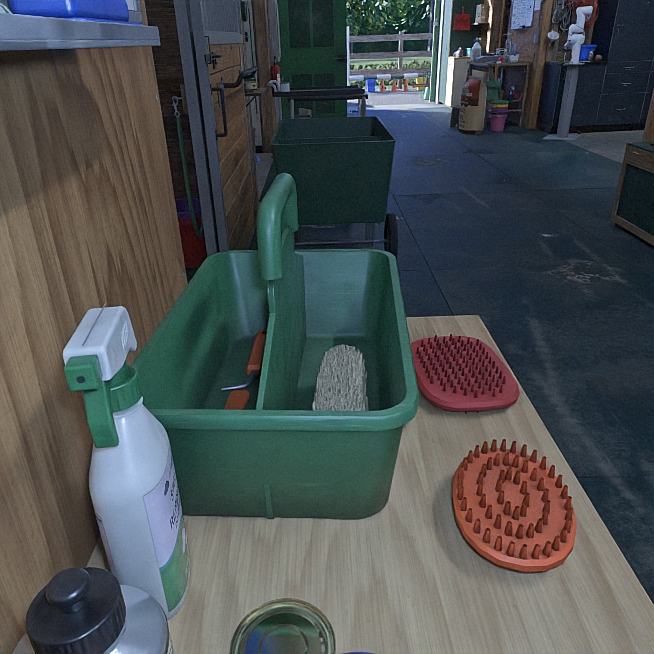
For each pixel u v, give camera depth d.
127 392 0.372
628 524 1.623
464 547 0.488
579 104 7.547
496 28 9.938
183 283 0.837
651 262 3.419
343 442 0.464
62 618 0.307
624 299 2.966
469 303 2.981
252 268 0.803
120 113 0.596
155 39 0.472
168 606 0.425
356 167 2.865
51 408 0.426
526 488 0.497
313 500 0.504
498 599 0.443
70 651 0.297
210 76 2.658
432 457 0.593
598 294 3.032
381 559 0.479
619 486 1.757
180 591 0.435
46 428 0.418
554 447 0.602
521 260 3.521
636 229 3.774
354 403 0.561
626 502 1.698
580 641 0.412
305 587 0.457
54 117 0.447
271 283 0.522
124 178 0.601
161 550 0.403
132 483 0.373
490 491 0.503
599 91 7.479
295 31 8.058
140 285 0.640
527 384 2.277
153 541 0.395
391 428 0.444
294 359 0.682
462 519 0.476
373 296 0.801
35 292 0.408
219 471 0.490
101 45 0.352
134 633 0.330
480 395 0.655
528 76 8.171
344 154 2.831
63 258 0.453
